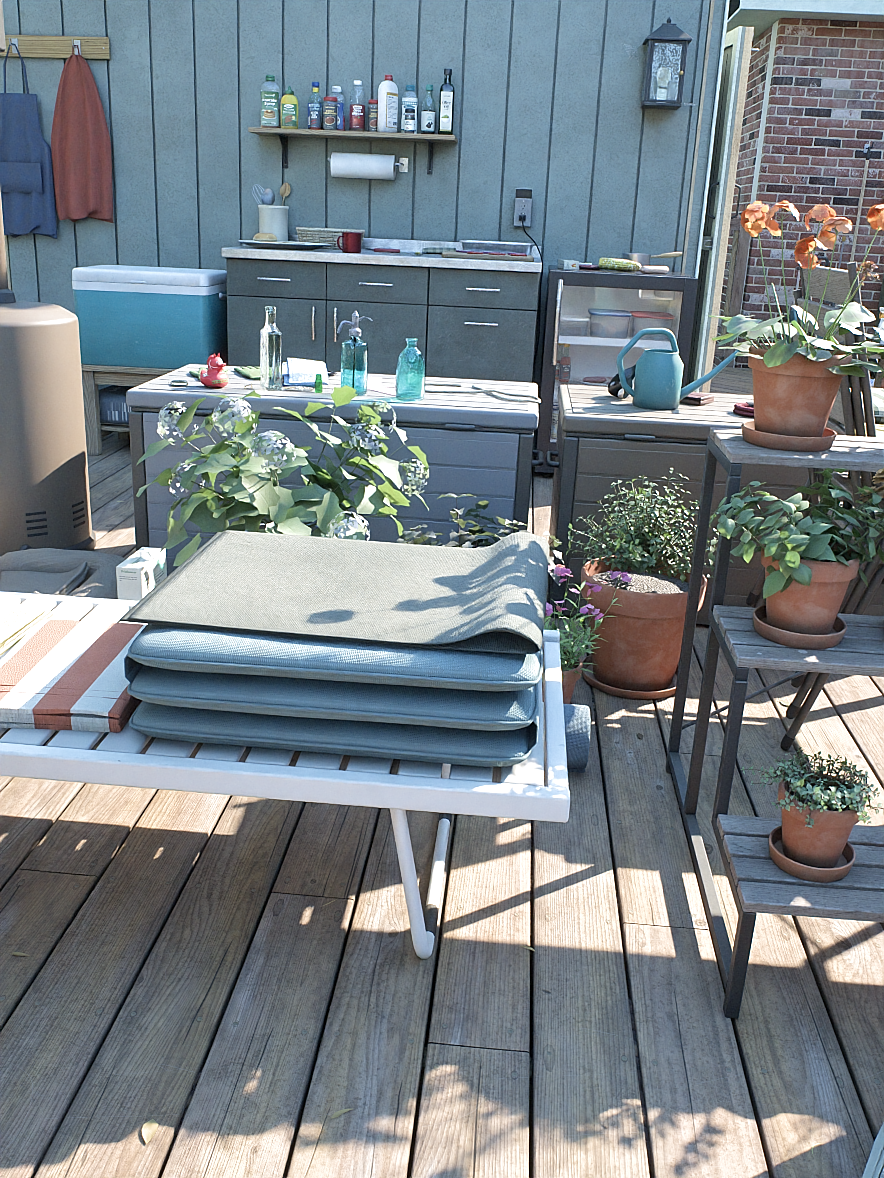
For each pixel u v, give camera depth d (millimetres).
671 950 1655
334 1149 1273
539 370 5014
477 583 1678
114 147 4837
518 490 2902
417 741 1464
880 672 1588
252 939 1661
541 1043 1454
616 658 2518
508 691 1480
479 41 4571
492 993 1546
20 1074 1360
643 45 4524
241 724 1485
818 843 1487
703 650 2839
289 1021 1474
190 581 1639
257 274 4382
